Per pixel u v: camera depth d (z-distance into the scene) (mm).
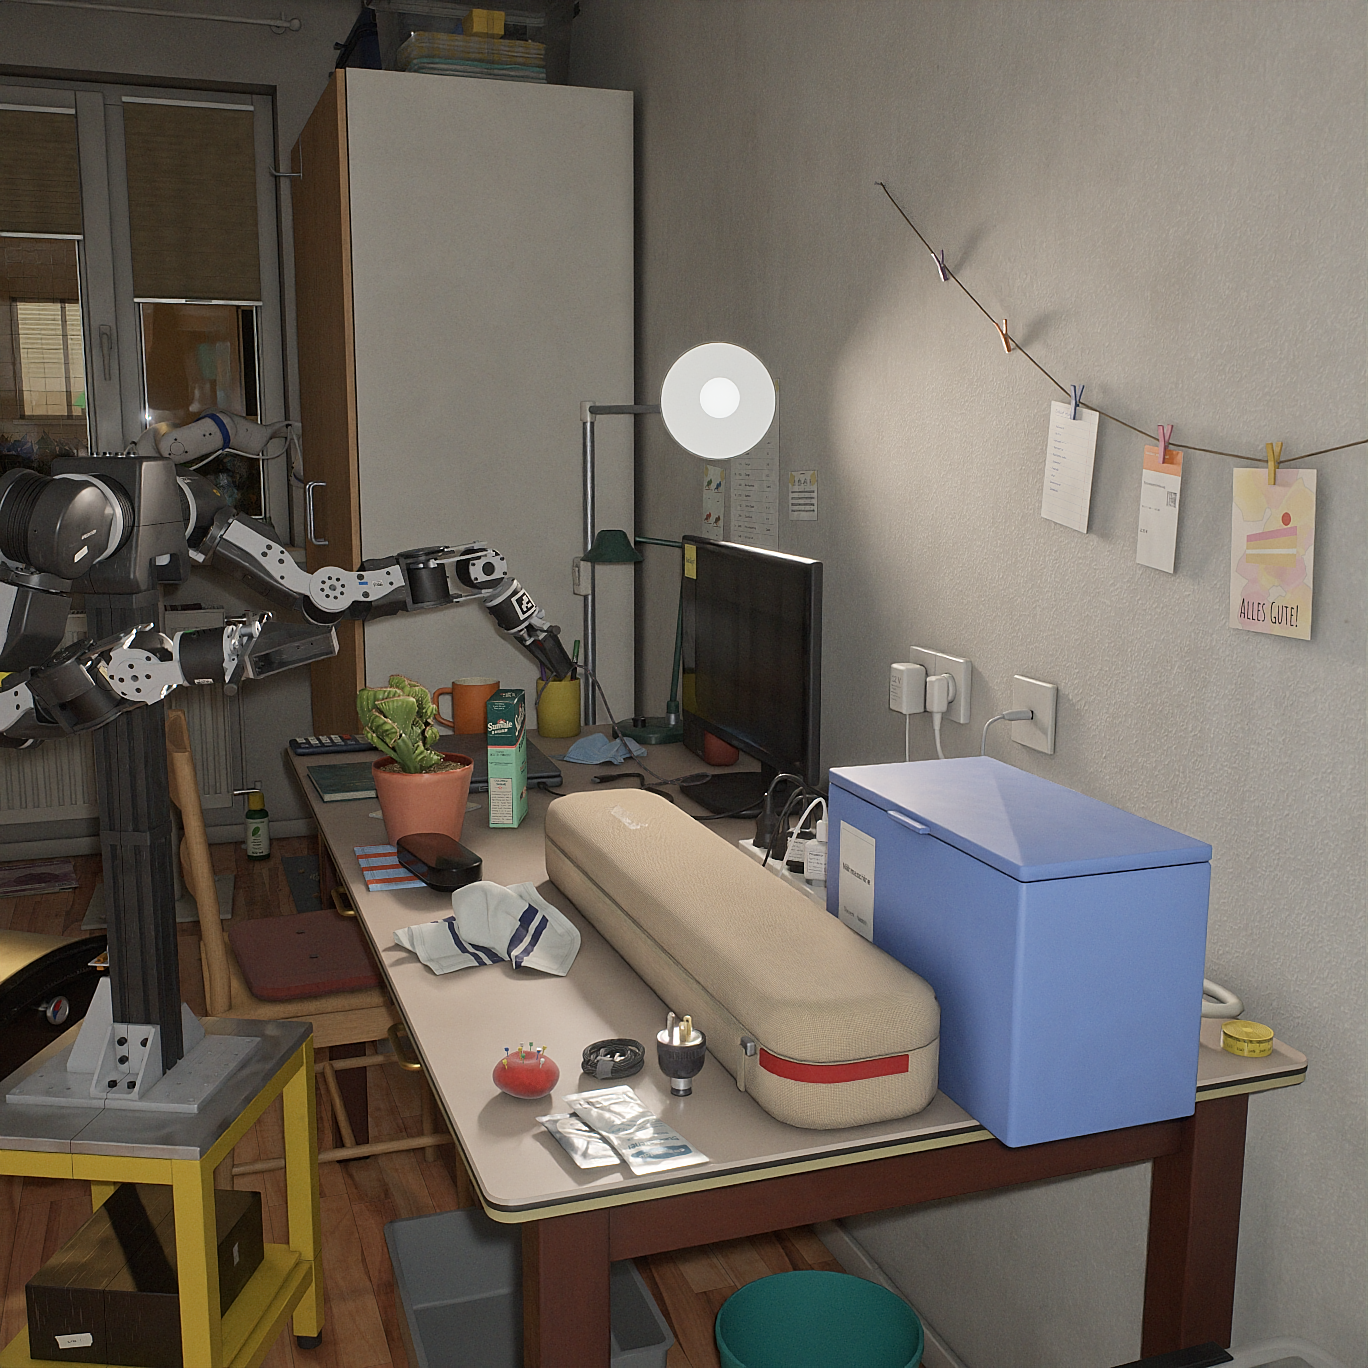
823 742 2290
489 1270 2210
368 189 2776
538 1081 1191
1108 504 1579
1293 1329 1381
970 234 1809
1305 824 1331
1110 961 1129
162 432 3733
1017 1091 1120
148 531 1715
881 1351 1773
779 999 1159
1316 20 1268
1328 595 1290
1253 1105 1416
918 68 1906
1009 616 1773
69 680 1517
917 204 1927
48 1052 1933
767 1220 1222
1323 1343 1345
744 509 2539
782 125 2310
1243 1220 1438
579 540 3024
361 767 2304
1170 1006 1156
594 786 2249
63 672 1513
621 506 3042
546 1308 1145
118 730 1768
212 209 4418
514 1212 1051
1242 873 1413
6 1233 2382
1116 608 1575
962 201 1823
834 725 2249
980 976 1153
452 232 2840
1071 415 1610
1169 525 1474
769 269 2387
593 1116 1155
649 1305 1955
